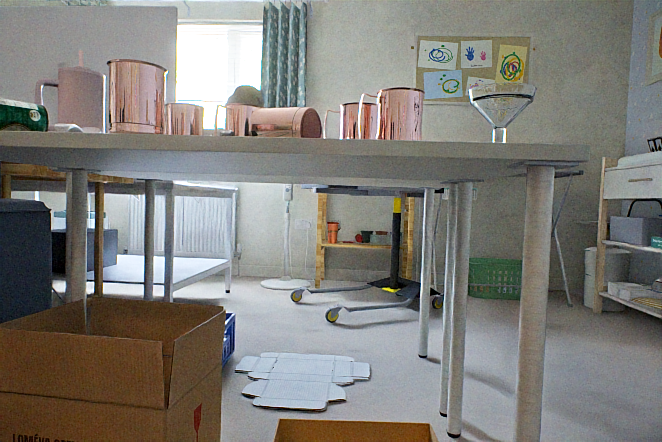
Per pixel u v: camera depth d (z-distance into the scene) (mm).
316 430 1055
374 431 1055
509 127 3548
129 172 1426
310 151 684
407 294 2683
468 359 1884
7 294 1175
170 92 2050
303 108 862
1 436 929
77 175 1283
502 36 3505
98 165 1125
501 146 664
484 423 1333
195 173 1355
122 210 3792
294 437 1055
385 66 3593
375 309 2496
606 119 3495
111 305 1191
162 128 767
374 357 1870
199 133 1072
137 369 866
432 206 1853
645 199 2561
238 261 3673
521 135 3544
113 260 2618
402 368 1756
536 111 3529
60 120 962
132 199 3687
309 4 3613
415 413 1382
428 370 1744
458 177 1131
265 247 3722
